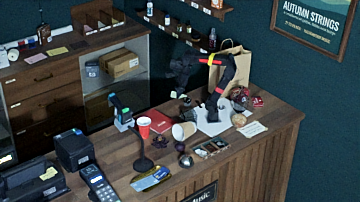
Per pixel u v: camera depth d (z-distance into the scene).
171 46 3.839
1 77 3.314
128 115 2.447
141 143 2.417
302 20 2.693
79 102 3.864
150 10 3.668
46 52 3.628
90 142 2.454
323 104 2.797
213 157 2.575
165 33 3.843
